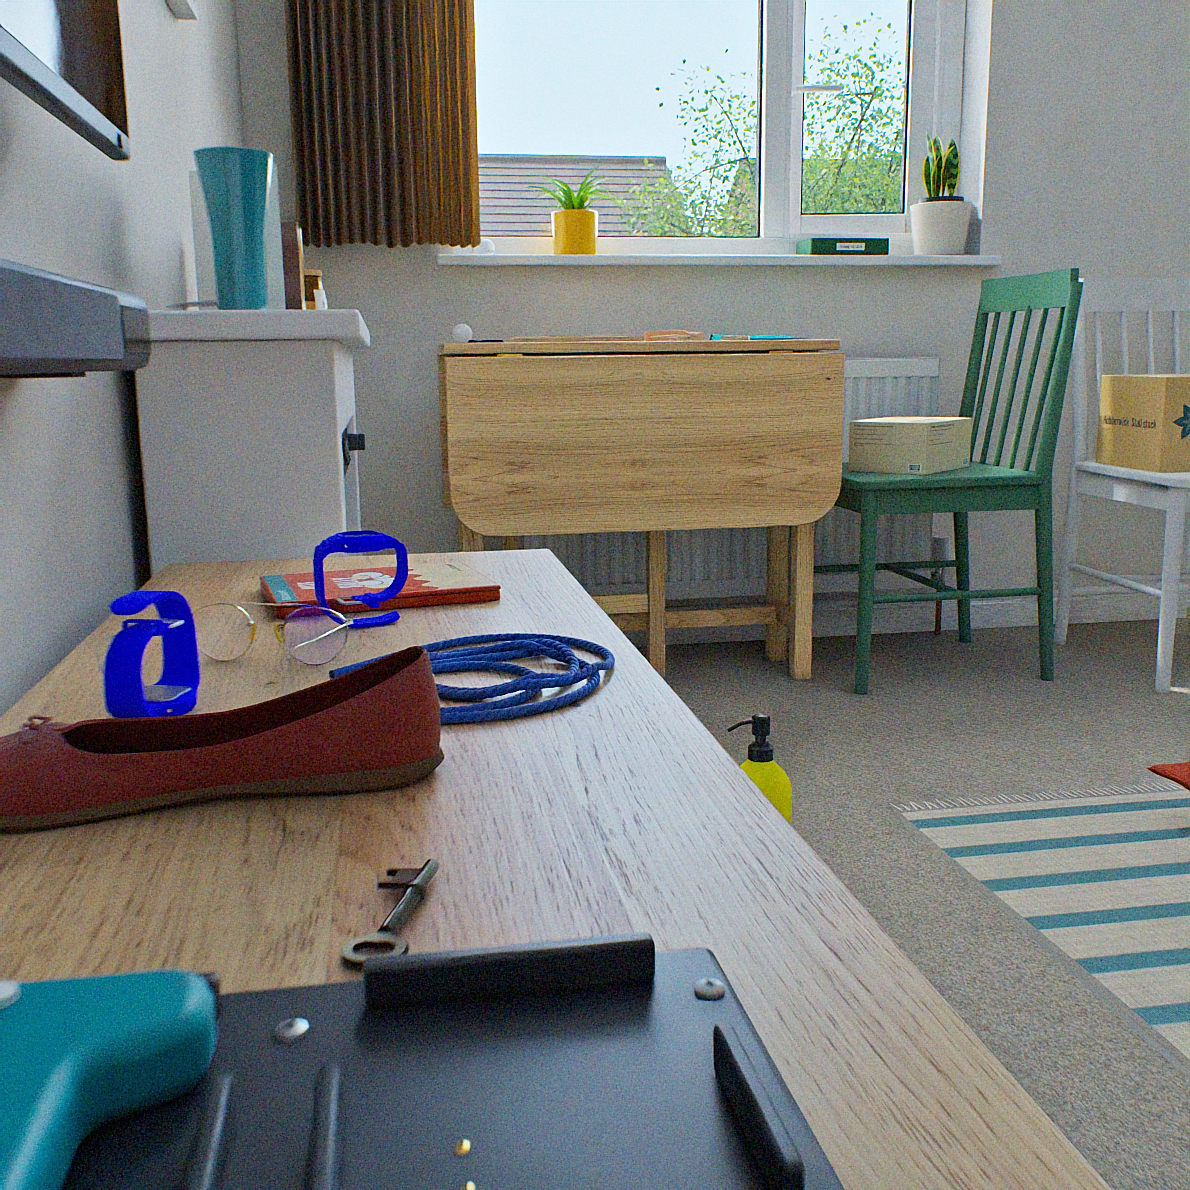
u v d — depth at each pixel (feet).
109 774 1.779
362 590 3.314
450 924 1.438
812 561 8.526
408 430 9.172
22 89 2.495
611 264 9.076
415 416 9.161
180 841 1.699
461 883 1.551
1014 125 9.526
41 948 1.392
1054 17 9.421
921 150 9.940
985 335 9.297
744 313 9.441
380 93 8.461
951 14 9.705
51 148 3.473
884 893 5.206
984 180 9.568
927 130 9.910
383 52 8.538
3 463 2.917
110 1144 0.978
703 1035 1.125
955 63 9.784
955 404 9.876
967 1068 1.135
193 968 1.341
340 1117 0.968
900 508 8.121
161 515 4.281
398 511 9.273
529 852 1.646
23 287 2.077
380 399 9.094
